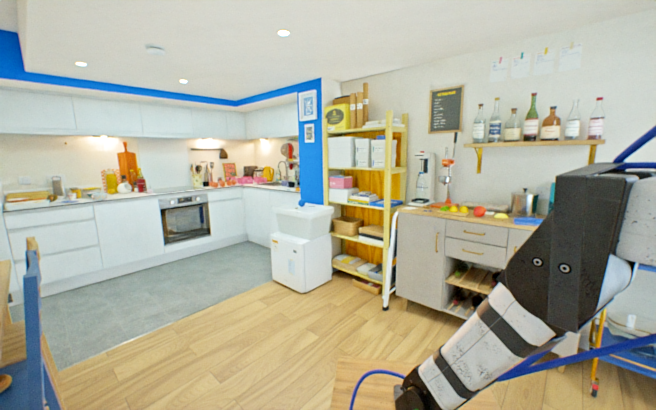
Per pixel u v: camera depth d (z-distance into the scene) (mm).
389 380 548
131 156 3546
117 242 3014
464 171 2232
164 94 3153
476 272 2156
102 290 2800
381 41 1856
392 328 2117
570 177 200
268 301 2536
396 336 2024
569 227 204
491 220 1775
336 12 1462
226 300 2566
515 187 2012
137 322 2250
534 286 228
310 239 2605
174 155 3946
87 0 1309
